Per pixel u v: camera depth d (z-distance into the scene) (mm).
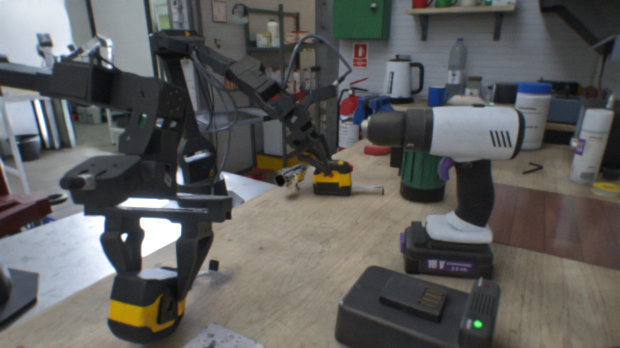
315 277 511
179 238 373
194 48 837
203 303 460
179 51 852
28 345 395
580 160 833
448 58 1998
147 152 378
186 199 366
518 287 490
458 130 450
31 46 3772
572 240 603
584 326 421
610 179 869
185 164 938
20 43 3688
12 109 4088
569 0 1173
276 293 479
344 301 390
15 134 4154
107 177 286
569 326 422
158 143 384
